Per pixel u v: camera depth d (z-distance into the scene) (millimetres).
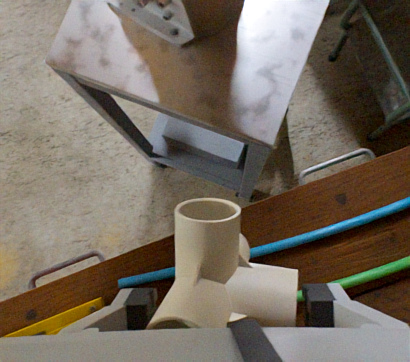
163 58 583
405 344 97
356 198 450
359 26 1214
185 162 1171
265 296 152
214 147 1069
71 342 107
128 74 582
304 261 441
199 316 133
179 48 584
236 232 155
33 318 451
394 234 440
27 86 1492
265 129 552
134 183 1396
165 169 1398
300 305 433
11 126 1467
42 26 1532
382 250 438
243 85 566
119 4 593
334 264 438
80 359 99
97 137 1437
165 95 572
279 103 557
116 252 1356
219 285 154
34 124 1463
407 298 427
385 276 433
